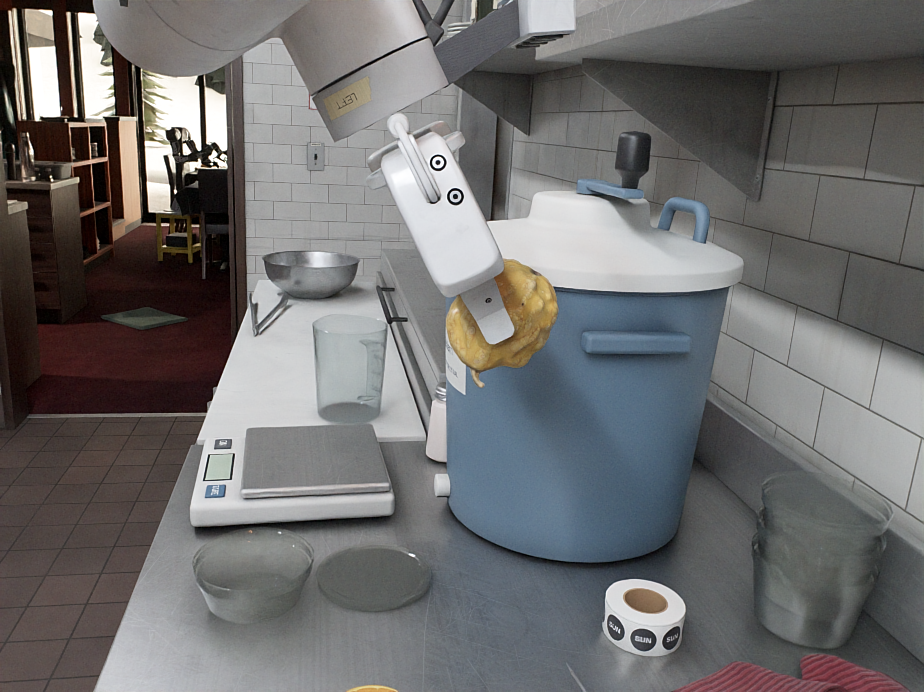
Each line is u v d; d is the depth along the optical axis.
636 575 0.850
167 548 0.853
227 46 0.372
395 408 1.309
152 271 6.888
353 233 3.423
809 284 0.938
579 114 1.776
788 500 0.937
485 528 0.896
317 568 0.830
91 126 7.117
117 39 0.381
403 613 0.762
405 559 0.857
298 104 3.241
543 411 0.814
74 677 1.947
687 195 1.251
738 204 1.099
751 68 0.983
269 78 3.195
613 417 0.807
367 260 3.466
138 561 2.462
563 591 0.813
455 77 0.439
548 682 0.678
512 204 2.389
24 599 2.242
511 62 1.813
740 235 1.093
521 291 0.469
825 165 0.910
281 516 0.904
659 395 0.814
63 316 5.102
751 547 0.923
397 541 0.893
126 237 8.625
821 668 0.691
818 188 0.922
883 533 0.779
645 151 0.767
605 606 0.747
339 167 3.337
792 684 0.669
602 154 1.629
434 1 3.220
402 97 0.416
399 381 1.447
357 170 3.353
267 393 1.346
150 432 3.450
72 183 5.239
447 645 0.719
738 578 0.856
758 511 1.001
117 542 2.563
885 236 0.813
